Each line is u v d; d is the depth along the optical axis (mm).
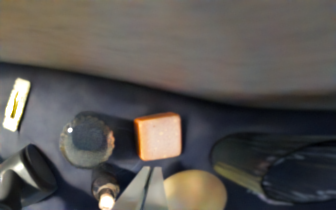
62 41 130
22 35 131
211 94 209
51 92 281
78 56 168
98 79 261
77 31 104
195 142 267
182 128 264
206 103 245
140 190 176
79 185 333
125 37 99
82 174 324
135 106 266
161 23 77
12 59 252
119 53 131
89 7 75
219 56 101
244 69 116
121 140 289
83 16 84
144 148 254
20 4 83
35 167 290
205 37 83
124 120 277
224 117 247
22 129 313
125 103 267
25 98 287
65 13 84
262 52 93
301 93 165
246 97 195
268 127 243
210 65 116
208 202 273
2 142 329
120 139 289
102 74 247
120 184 318
